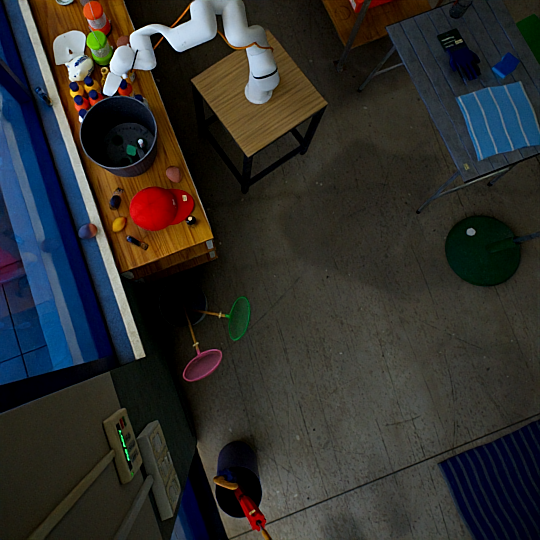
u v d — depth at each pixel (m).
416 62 2.293
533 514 2.496
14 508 0.713
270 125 2.275
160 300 2.423
